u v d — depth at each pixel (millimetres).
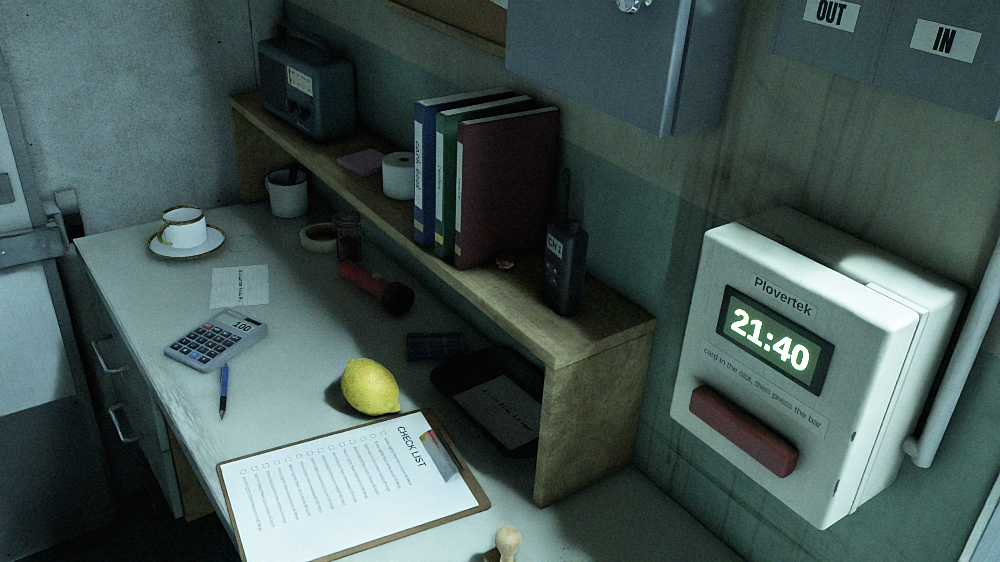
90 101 1656
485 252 1149
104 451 2021
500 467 1166
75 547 1977
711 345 818
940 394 742
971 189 695
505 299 1081
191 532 2033
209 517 2077
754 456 779
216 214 1810
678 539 1067
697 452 1067
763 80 837
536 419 1255
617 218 1077
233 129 1770
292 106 1532
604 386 1058
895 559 856
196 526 2050
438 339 1405
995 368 718
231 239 1714
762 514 999
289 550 1016
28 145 1626
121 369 1504
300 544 1025
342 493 1103
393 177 1313
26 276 1648
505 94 1159
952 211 713
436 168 1111
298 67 1495
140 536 2015
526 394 1307
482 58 1234
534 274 1142
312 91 1479
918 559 833
